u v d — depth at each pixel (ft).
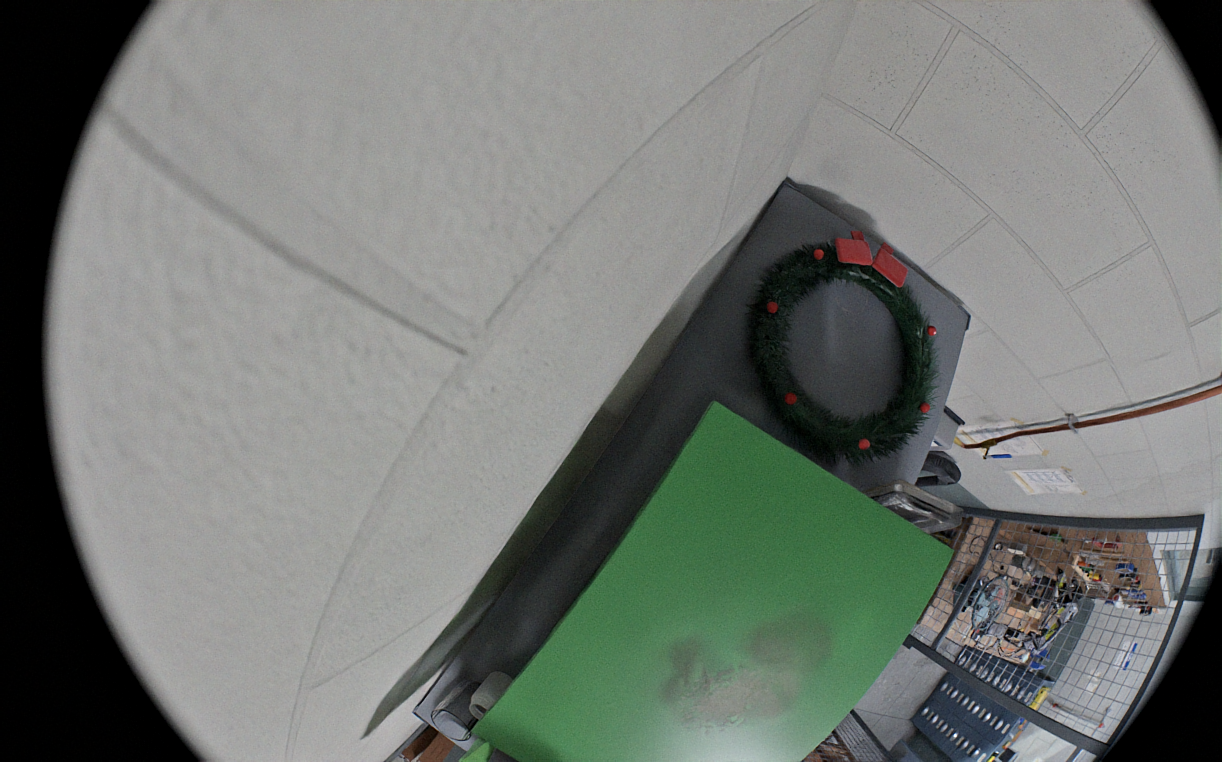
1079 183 0.635
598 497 1.466
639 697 0.646
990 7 0.444
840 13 0.712
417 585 0.458
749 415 1.541
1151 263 0.433
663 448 1.515
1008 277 1.307
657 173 0.441
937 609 3.591
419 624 0.559
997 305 1.497
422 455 0.318
